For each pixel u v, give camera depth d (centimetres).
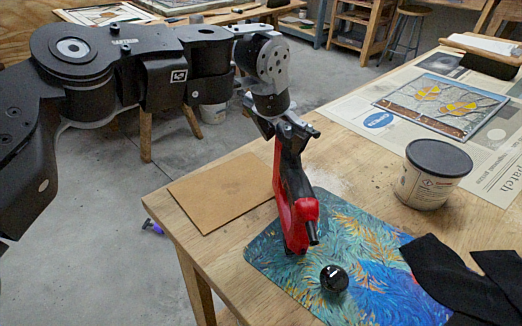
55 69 24.7
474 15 301.8
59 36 25.9
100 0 203.4
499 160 82.1
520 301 51.8
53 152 27.4
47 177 23.8
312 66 343.7
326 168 77.8
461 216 67.0
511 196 71.9
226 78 35.7
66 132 232.7
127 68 29.1
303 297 51.8
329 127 92.4
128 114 255.1
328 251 58.8
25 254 153.5
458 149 65.8
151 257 153.6
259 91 42.9
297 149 50.6
